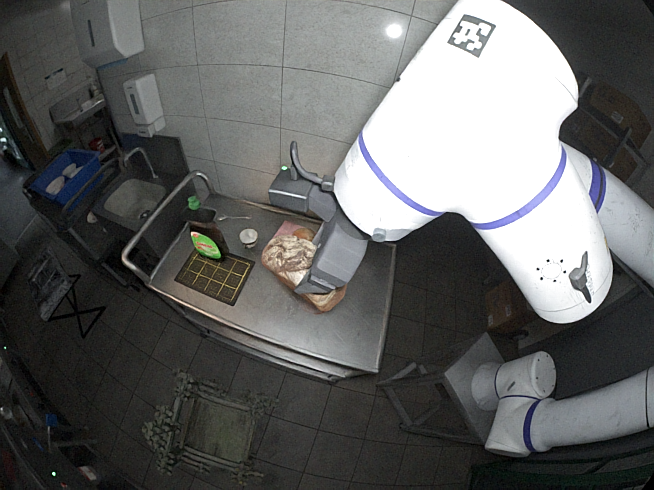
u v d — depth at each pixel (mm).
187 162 913
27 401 456
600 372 538
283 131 685
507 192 102
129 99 583
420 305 1658
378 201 163
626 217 100
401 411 1083
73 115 1637
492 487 613
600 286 84
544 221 94
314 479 912
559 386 837
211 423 924
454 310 1648
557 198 85
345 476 929
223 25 432
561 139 1272
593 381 564
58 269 972
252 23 422
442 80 91
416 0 289
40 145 1153
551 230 93
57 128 1651
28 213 1738
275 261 379
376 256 838
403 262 1884
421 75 101
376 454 1019
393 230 176
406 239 2040
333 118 605
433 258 1942
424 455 996
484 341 748
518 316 1254
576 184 80
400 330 1530
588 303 91
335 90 536
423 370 1236
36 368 862
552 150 81
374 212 172
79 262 1516
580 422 165
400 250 1957
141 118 647
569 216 84
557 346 1020
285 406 1181
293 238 421
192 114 704
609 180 113
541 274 112
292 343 630
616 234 117
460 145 104
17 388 463
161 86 622
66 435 606
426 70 97
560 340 1012
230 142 772
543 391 371
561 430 203
